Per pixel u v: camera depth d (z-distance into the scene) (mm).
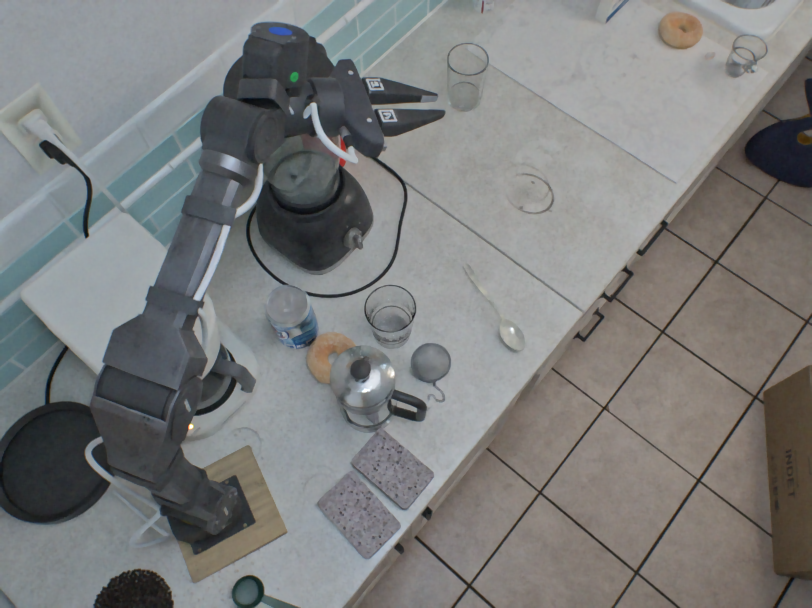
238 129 648
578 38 1379
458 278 1168
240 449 1040
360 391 918
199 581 973
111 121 936
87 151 936
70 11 790
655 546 1852
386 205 1227
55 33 792
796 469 1779
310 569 983
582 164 1261
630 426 1982
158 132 1004
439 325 1134
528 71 1346
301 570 982
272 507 1005
